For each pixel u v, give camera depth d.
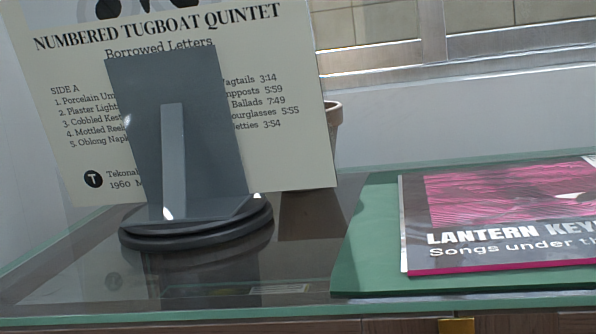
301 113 0.673
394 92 0.905
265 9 0.628
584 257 0.486
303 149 0.692
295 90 0.662
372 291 0.491
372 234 0.617
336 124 0.796
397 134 0.917
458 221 0.602
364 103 0.916
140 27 0.657
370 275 0.521
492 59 0.925
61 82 0.700
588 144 0.870
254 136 0.694
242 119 0.687
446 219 0.612
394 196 0.733
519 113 0.878
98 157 0.737
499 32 0.945
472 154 0.903
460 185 0.718
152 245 0.651
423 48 0.946
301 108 0.670
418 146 0.915
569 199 0.620
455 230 0.579
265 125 0.686
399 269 0.525
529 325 0.457
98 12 0.657
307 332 0.493
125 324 0.529
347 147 0.936
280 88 0.664
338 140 0.936
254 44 0.646
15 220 0.930
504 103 0.879
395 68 0.965
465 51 0.960
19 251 0.933
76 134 0.728
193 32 0.651
